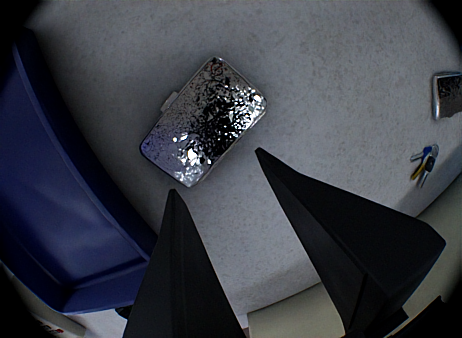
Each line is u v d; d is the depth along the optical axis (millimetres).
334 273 61
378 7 154
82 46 140
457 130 228
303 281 281
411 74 185
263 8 151
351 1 151
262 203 218
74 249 210
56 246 206
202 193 205
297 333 237
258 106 172
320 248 65
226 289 264
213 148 179
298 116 189
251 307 290
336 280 62
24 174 167
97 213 196
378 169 225
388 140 212
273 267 258
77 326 280
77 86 152
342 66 176
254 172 204
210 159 183
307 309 269
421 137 219
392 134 210
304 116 190
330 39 166
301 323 251
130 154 182
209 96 164
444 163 246
